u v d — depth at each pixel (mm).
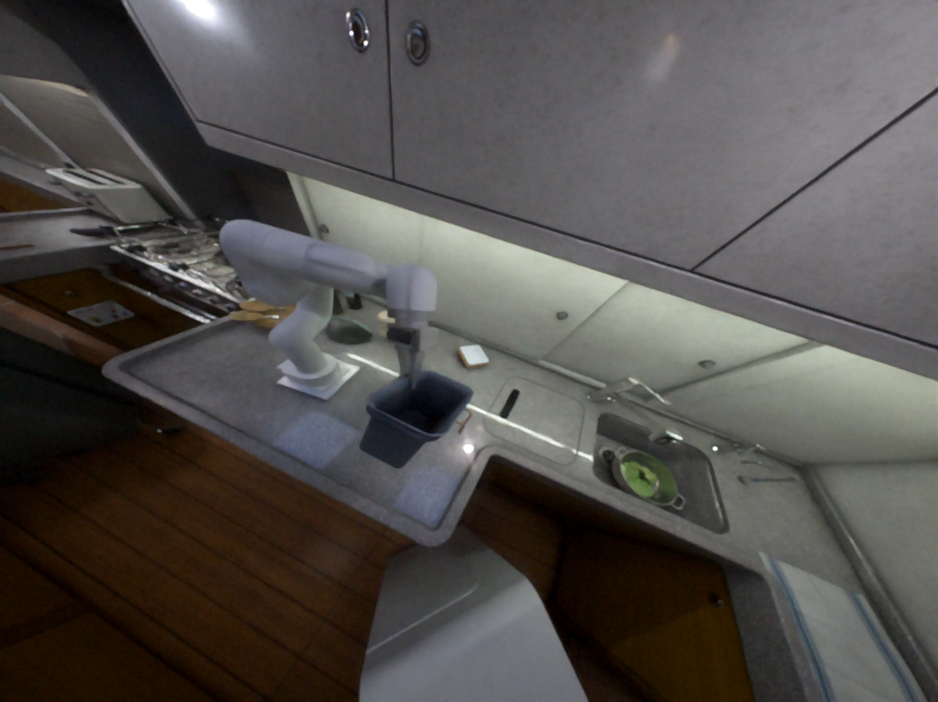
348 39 313
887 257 280
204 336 768
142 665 718
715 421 839
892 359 357
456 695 396
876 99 210
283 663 825
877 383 538
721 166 274
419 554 931
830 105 220
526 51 264
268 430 602
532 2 239
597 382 939
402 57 306
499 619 470
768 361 595
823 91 216
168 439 1236
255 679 793
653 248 364
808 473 806
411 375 408
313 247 299
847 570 621
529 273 660
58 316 995
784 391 644
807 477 803
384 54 311
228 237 283
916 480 639
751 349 604
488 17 256
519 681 418
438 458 631
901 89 203
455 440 676
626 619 753
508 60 274
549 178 346
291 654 841
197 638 829
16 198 1574
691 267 364
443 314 960
